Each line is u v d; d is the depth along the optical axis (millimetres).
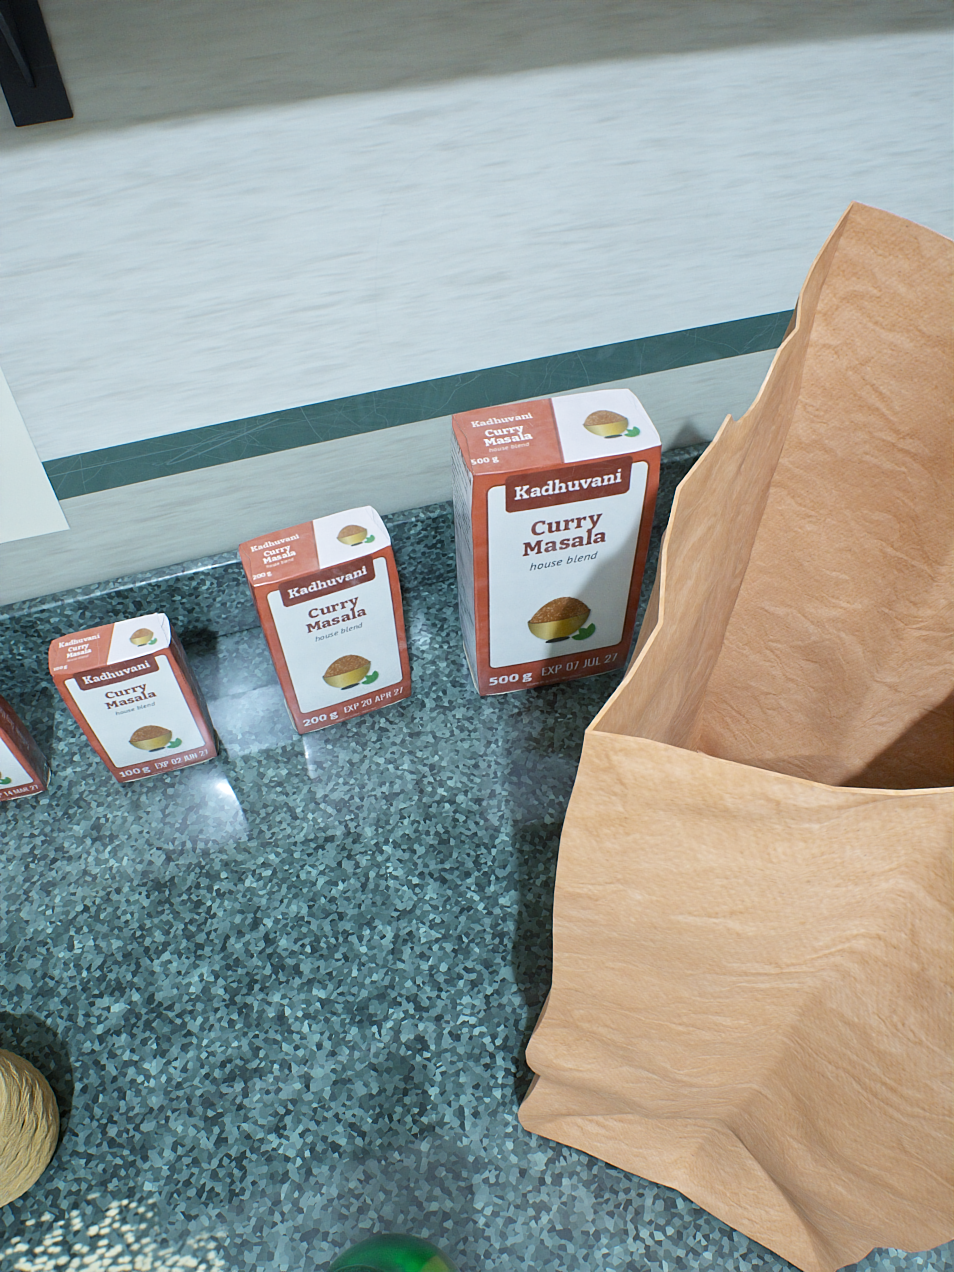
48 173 409
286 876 531
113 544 578
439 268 508
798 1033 262
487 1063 461
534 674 605
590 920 223
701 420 662
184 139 417
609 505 500
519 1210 417
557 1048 320
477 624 553
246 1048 468
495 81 442
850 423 367
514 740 590
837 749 480
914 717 459
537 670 602
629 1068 317
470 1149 435
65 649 498
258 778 575
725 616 401
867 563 409
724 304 590
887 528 392
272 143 431
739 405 663
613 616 577
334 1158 433
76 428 510
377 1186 425
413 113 441
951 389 326
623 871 201
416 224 485
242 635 653
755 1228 399
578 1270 401
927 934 196
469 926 509
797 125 509
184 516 580
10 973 494
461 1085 454
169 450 540
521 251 516
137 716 530
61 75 381
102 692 506
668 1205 417
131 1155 435
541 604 551
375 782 572
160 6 374
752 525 384
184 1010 481
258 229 460
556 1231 411
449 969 494
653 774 170
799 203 549
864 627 427
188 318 483
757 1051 284
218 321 490
